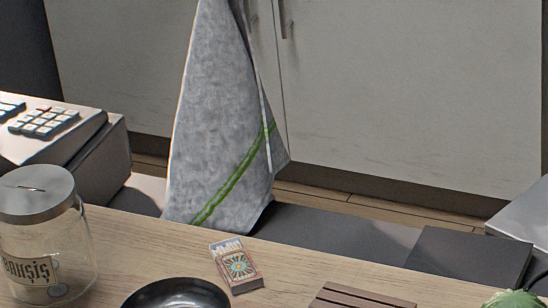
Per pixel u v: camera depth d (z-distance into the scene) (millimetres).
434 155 3195
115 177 2112
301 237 2040
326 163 3311
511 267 1942
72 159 2014
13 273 1531
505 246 1977
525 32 2931
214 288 1546
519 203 2334
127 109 3414
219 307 1538
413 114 3147
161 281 1554
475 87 3052
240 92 1971
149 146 3533
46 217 1491
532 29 2922
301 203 3380
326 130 3253
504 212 2316
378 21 3032
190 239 1650
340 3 3036
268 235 2045
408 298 1562
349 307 1521
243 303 1561
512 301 1380
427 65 3058
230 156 1998
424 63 3058
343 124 3227
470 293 1567
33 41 3356
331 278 1591
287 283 1586
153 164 3519
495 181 3183
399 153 3224
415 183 3327
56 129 2002
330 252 2013
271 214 2084
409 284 1581
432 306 1551
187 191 2020
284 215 2081
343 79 3152
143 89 3360
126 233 1661
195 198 2018
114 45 3309
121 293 1577
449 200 3324
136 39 3276
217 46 1936
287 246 1637
